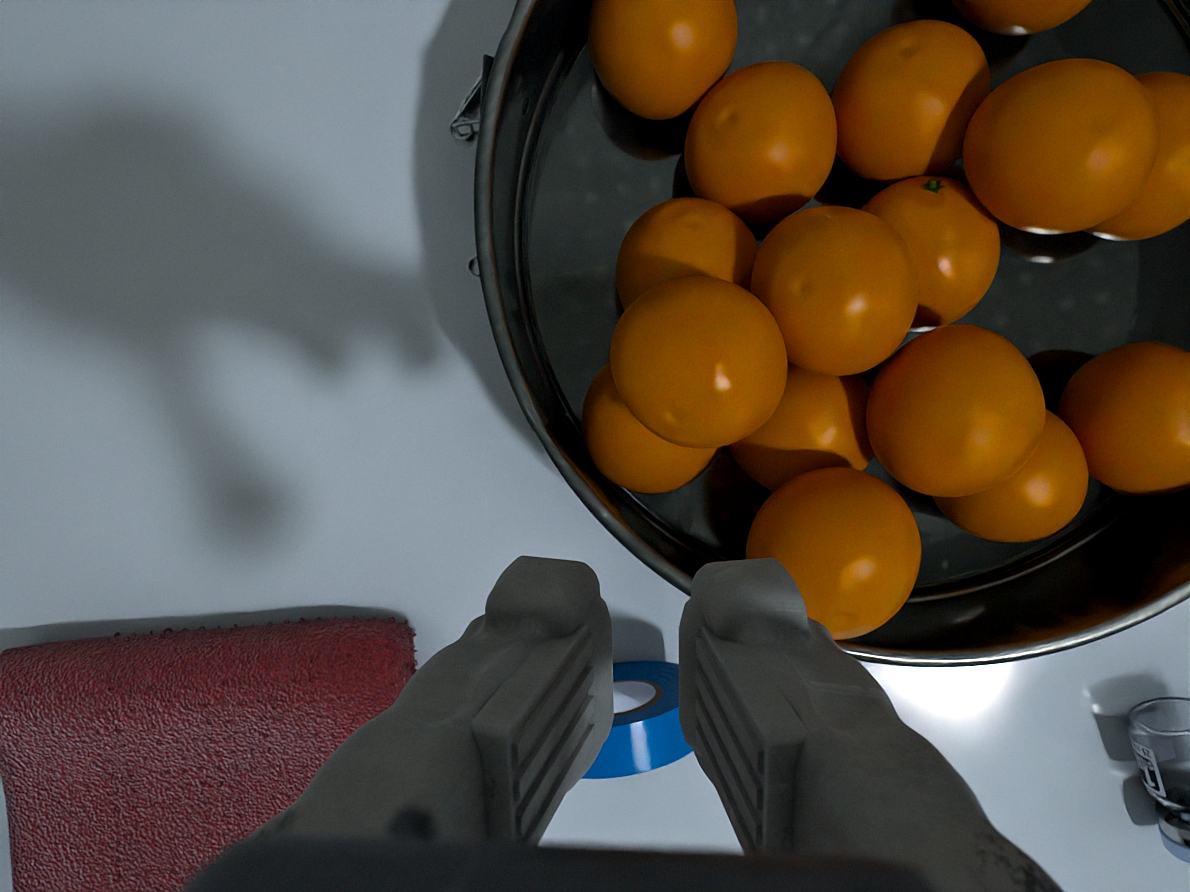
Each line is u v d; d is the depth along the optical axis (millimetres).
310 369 318
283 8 310
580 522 321
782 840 104
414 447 320
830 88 309
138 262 316
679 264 263
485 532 321
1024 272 313
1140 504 308
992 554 320
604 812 328
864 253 236
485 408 318
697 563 296
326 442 320
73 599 325
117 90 312
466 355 317
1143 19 307
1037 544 319
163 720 300
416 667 325
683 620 132
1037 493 268
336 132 312
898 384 248
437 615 324
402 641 311
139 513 322
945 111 262
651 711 274
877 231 241
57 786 306
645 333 232
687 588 256
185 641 310
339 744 303
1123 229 280
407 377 318
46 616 325
